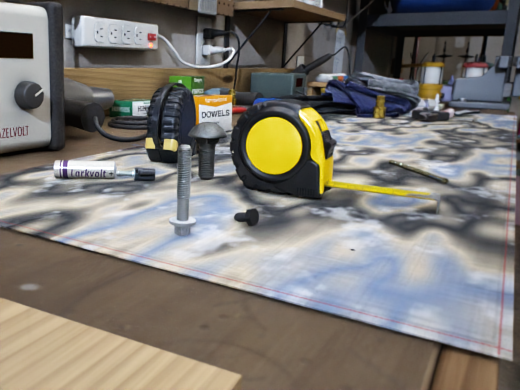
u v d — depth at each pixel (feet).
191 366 0.475
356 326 0.664
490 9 7.453
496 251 0.926
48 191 1.295
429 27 9.572
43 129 1.845
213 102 2.386
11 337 0.519
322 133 1.231
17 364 0.473
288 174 1.257
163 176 1.489
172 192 1.307
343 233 1.011
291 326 0.661
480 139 2.381
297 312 0.698
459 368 0.578
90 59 3.217
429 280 0.795
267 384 0.540
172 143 1.630
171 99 1.643
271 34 5.474
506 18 6.947
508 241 0.981
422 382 0.550
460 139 2.369
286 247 0.928
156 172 1.542
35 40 1.760
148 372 0.464
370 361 0.586
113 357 0.487
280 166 1.264
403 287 0.768
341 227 1.048
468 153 1.984
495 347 0.607
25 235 0.984
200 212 1.136
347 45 7.918
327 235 0.997
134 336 0.630
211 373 0.465
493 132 2.650
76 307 0.700
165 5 3.803
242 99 3.891
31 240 0.959
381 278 0.800
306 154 1.226
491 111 4.021
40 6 1.802
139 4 3.547
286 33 5.780
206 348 0.606
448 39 15.806
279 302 0.727
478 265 0.859
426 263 0.864
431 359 0.594
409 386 0.541
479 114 3.669
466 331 0.643
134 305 0.710
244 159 1.307
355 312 0.688
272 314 0.692
